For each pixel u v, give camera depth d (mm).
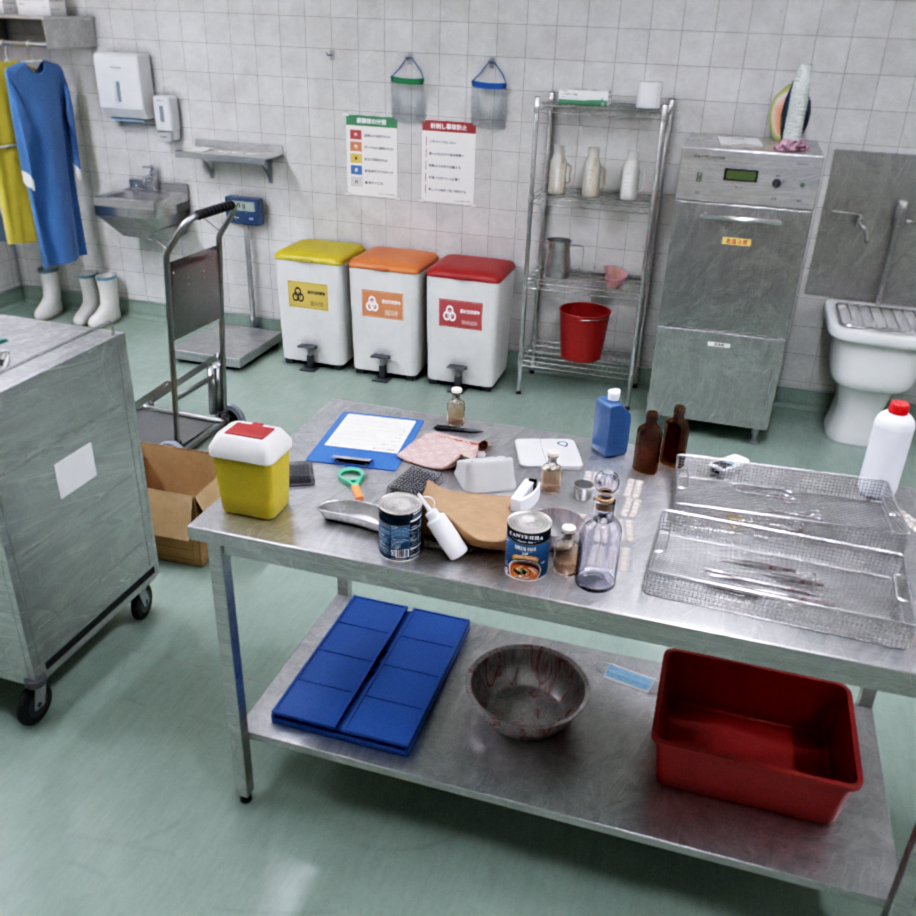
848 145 4157
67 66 5163
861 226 4157
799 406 4742
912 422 2001
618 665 2484
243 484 1881
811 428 4519
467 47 4470
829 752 2195
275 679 2388
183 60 4939
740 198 3816
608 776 2120
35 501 2290
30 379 2204
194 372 4121
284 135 4952
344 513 1944
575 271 4795
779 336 4036
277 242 5247
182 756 2423
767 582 1756
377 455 2202
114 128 5244
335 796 2317
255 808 2274
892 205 4206
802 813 2009
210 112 5023
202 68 4927
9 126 4899
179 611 2999
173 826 2216
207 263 3722
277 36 4728
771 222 3764
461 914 2025
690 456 2129
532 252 4820
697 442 4327
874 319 4098
